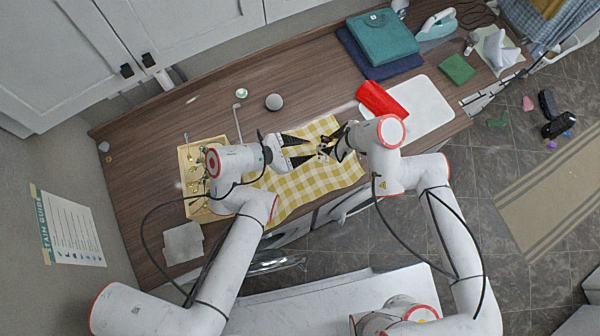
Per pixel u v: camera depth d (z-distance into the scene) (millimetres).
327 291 1075
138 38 664
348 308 1055
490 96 1656
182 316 532
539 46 1978
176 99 1284
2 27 460
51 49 563
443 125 1241
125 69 696
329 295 1070
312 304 1061
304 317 1047
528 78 2502
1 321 448
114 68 700
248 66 1329
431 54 1460
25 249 596
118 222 1120
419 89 1294
